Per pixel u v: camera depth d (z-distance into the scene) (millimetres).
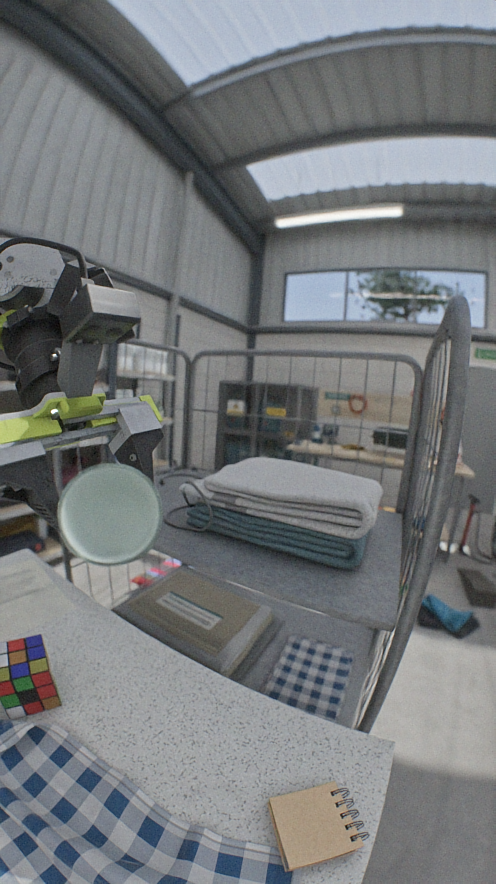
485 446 3713
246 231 4266
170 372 3483
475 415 3733
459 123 1937
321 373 4674
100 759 232
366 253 4148
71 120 1736
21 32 828
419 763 795
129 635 444
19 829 123
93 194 2223
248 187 3742
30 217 1805
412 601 333
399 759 828
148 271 3074
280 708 338
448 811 571
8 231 1590
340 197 3642
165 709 320
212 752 268
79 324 172
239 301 4897
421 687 1182
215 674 390
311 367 4733
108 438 2275
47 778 190
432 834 502
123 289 2788
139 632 455
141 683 355
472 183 2692
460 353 282
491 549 2670
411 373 4071
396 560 531
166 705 326
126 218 2630
